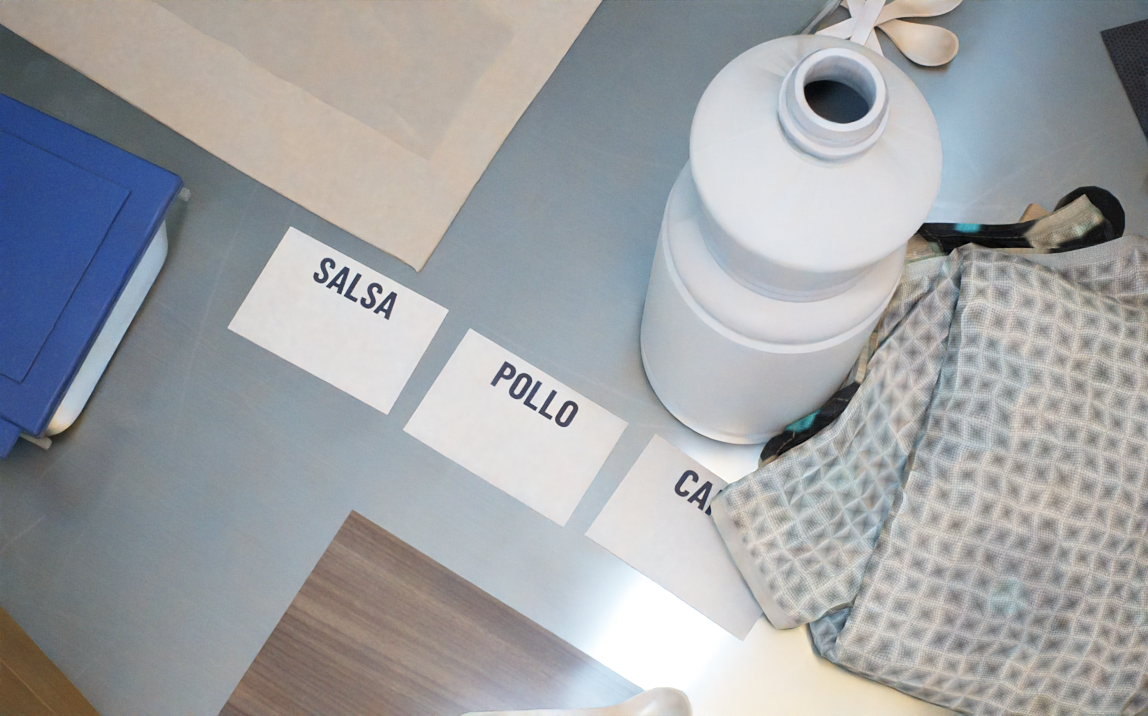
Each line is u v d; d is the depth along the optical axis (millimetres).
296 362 816
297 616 788
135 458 804
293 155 840
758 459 813
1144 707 775
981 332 752
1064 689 758
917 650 750
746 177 603
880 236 606
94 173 772
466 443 809
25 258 761
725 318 671
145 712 776
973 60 865
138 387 812
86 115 844
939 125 856
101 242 765
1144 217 848
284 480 803
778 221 602
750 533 786
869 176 597
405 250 830
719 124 611
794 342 673
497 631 789
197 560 793
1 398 747
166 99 844
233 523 798
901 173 604
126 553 793
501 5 862
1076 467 742
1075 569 745
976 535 742
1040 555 743
